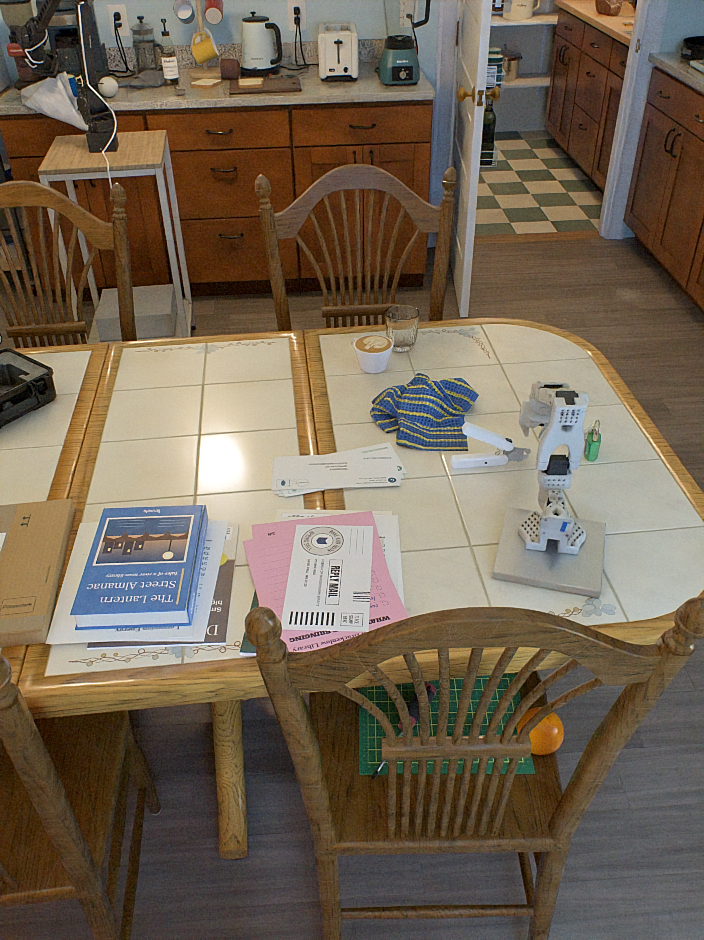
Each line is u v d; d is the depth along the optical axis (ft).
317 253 12.320
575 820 4.078
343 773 4.582
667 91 12.204
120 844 4.865
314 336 6.579
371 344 6.034
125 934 4.880
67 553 4.597
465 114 11.526
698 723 6.529
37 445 5.441
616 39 14.112
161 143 9.894
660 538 4.606
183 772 6.267
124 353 6.417
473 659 2.960
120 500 4.967
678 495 4.904
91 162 9.340
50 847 4.273
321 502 4.915
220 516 4.829
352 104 11.103
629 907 5.414
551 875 4.441
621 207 14.133
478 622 2.715
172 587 4.169
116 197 6.442
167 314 10.654
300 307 12.558
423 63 12.578
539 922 4.692
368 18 12.154
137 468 5.219
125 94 11.106
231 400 5.842
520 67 19.129
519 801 4.429
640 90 12.981
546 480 4.458
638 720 3.350
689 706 6.659
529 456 5.243
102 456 5.329
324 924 4.694
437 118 13.018
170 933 5.337
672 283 12.993
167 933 5.338
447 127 13.145
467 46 11.278
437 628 2.743
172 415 5.701
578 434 4.246
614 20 14.961
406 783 3.854
